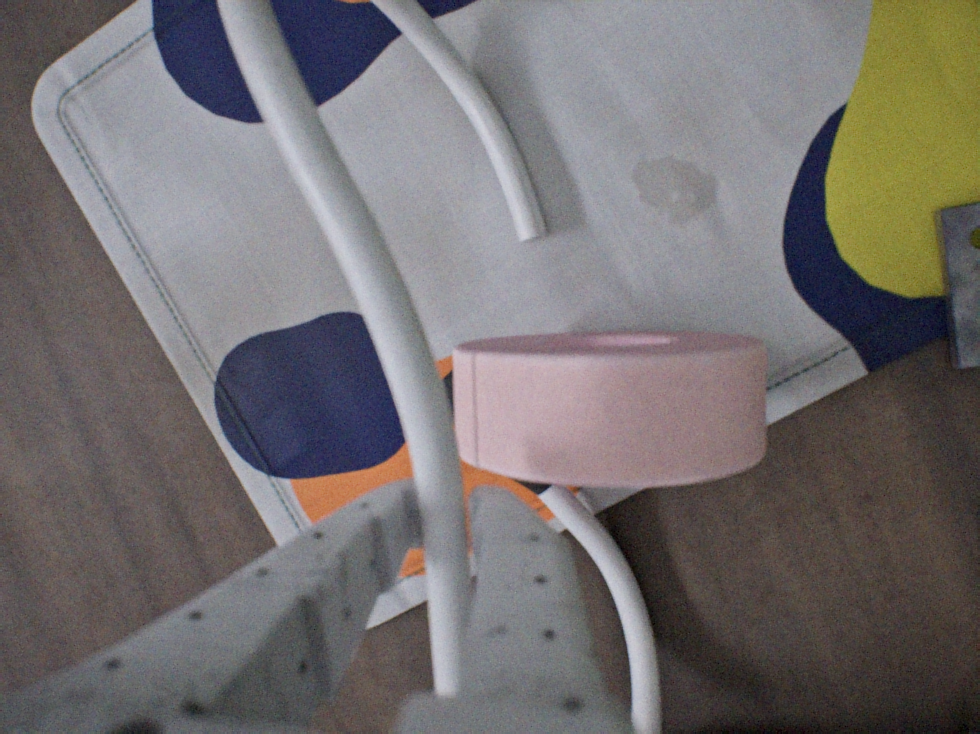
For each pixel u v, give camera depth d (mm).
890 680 188
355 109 191
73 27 201
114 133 201
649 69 180
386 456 200
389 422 198
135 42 197
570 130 184
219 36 194
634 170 183
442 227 191
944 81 171
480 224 189
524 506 102
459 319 193
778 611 191
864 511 185
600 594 197
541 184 186
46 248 209
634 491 191
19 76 205
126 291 207
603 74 181
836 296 179
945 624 185
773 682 193
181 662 70
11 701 63
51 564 220
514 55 184
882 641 188
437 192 190
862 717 190
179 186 200
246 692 69
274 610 79
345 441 201
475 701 51
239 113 195
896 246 176
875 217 176
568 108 183
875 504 184
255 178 197
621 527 194
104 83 200
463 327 193
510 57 184
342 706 211
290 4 190
